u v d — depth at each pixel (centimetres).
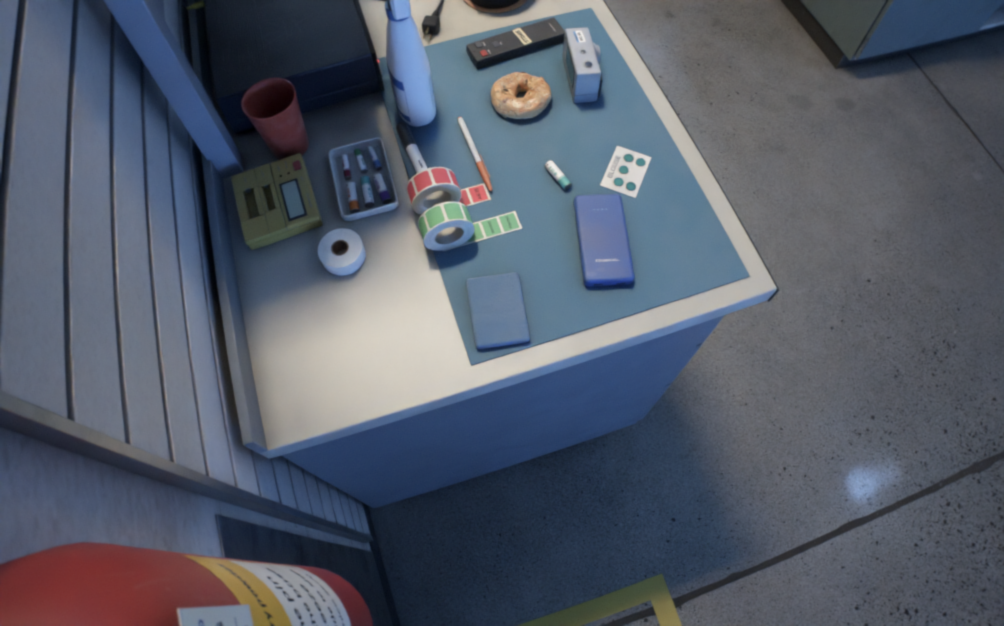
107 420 45.5
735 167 194.2
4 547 32.6
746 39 218.3
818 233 183.1
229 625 25.1
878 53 198.4
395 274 85.4
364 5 108.6
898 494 149.9
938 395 160.2
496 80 99.1
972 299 171.8
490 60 99.5
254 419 74.5
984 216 183.6
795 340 169.2
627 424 149.9
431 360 80.1
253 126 95.9
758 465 155.5
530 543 150.4
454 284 84.2
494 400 93.5
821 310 172.6
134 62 73.5
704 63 213.5
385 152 92.2
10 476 35.0
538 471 157.8
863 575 142.2
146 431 51.4
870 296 173.7
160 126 77.9
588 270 82.4
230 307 78.9
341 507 119.2
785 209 187.1
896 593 139.8
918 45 200.7
